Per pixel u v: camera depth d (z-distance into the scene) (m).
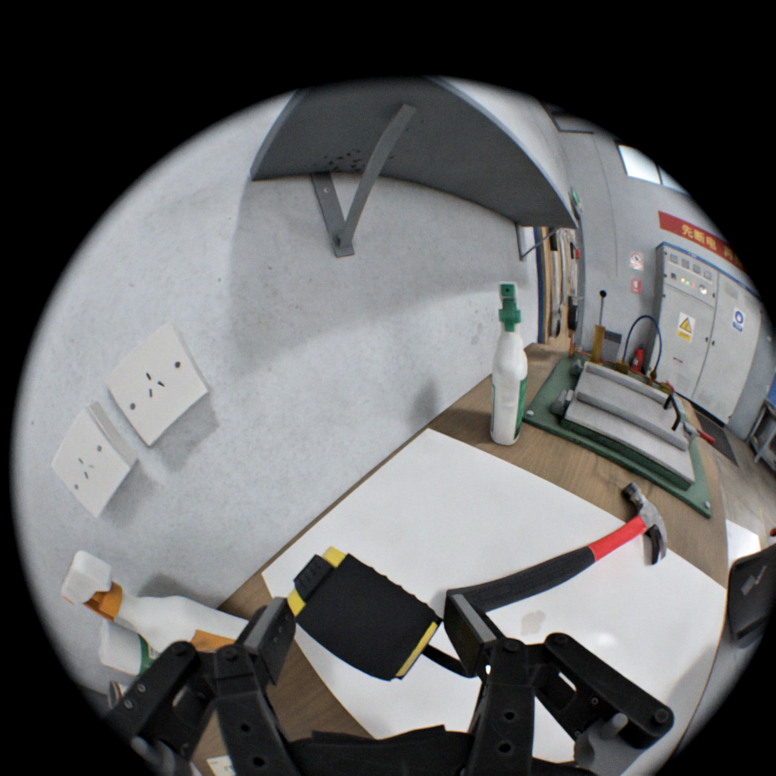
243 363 0.185
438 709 0.137
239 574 0.275
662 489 0.215
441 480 0.350
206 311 0.126
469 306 0.396
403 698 0.152
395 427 0.405
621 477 0.262
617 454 0.281
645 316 0.270
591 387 0.381
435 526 0.297
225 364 0.170
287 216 0.115
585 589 0.182
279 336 0.200
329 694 0.161
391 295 0.270
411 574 0.257
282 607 0.071
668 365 1.219
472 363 0.495
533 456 0.341
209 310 0.128
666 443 0.224
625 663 0.097
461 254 0.307
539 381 0.506
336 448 0.331
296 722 0.128
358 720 0.135
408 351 0.345
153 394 0.104
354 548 0.298
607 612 0.152
